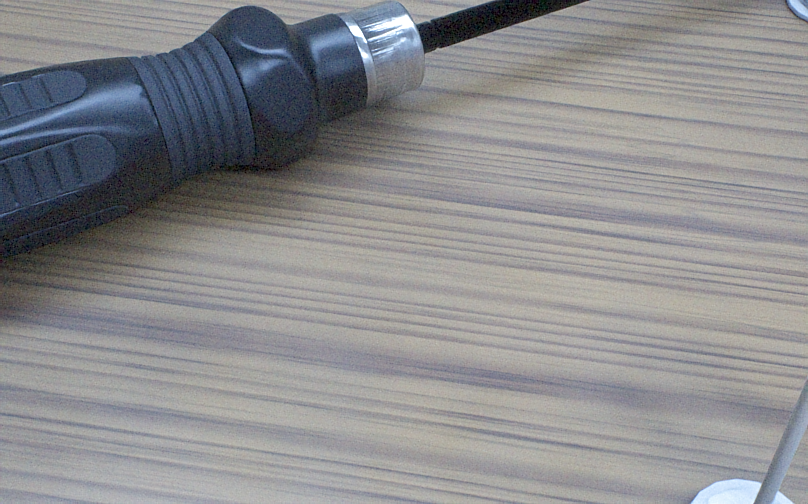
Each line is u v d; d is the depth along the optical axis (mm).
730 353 210
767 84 258
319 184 234
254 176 235
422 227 228
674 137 246
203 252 222
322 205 231
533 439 197
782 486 192
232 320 212
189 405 199
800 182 238
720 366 208
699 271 222
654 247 226
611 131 247
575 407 201
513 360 207
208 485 190
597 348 210
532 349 209
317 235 226
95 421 197
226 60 217
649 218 231
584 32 268
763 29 270
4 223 204
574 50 264
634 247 226
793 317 215
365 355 207
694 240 227
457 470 193
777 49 266
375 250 223
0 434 195
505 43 265
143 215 228
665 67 261
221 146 220
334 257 222
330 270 220
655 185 237
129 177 211
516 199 233
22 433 195
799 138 247
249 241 224
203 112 216
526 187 235
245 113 218
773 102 254
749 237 228
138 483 190
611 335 212
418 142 243
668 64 261
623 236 227
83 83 209
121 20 266
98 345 207
